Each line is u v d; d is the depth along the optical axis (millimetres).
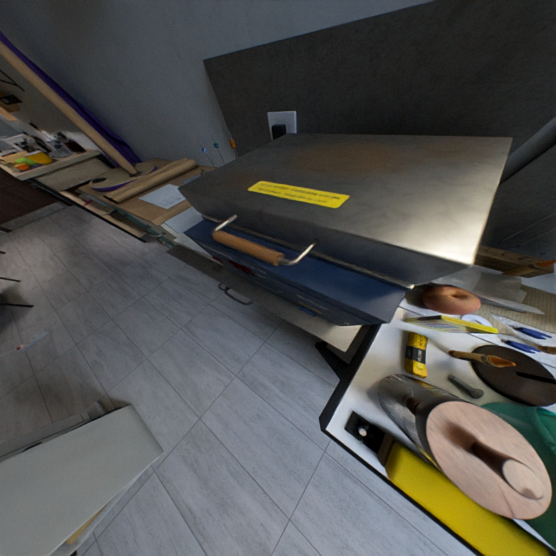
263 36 280
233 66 329
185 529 629
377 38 221
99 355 1091
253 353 979
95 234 2043
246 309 1160
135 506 679
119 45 420
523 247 358
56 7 414
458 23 187
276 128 370
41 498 486
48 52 566
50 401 959
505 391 240
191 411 848
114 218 2025
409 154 185
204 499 668
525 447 146
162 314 1222
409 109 263
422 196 136
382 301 149
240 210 175
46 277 1653
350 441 235
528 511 128
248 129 435
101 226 2147
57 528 456
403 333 310
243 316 1131
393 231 116
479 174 145
